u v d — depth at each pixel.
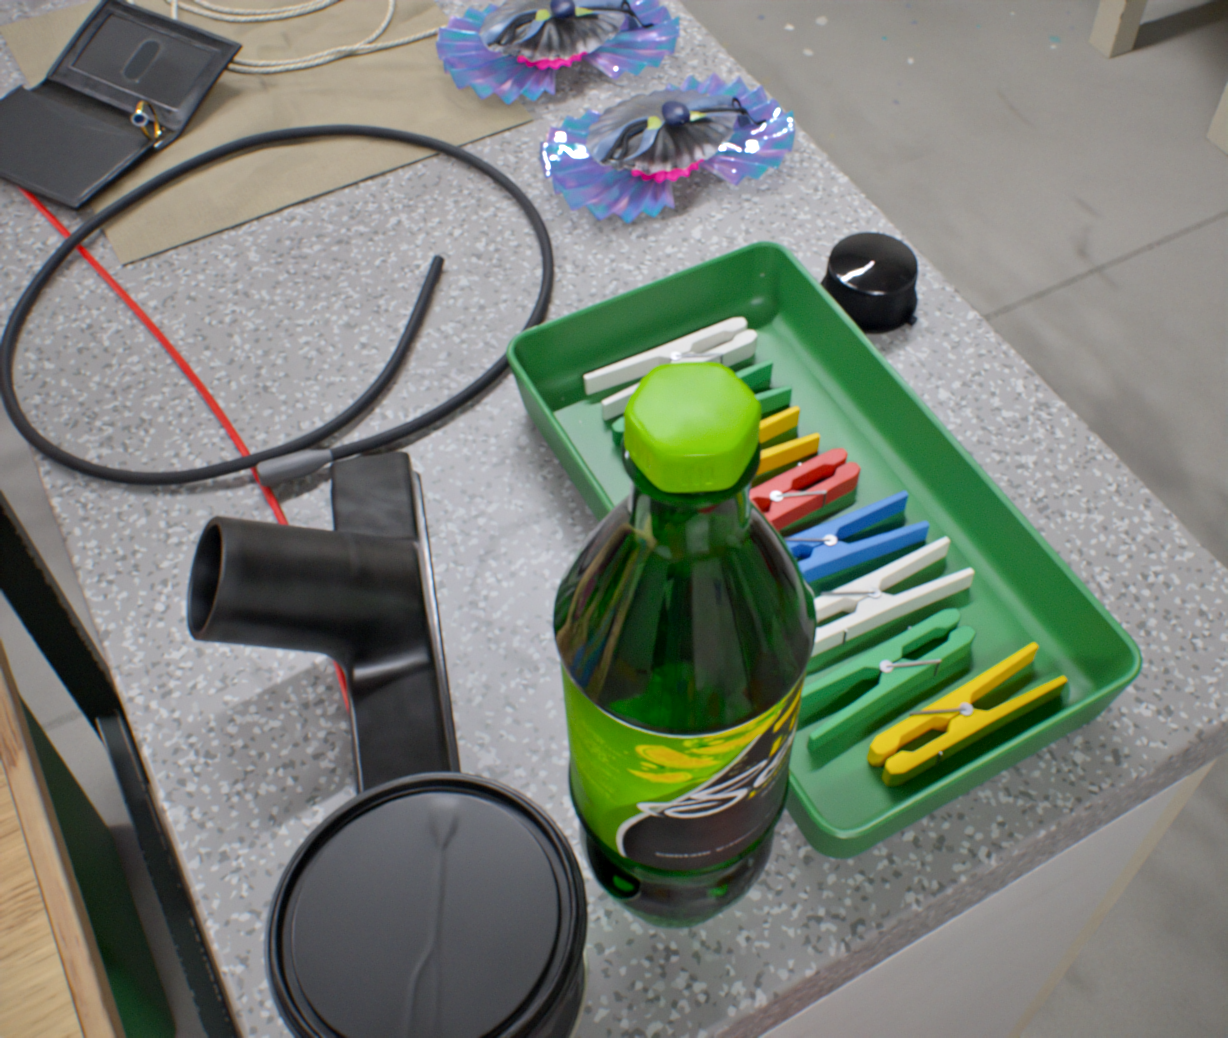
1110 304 1.885
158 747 0.476
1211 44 2.265
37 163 0.649
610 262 0.631
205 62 0.686
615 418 0.569
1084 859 0.532
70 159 0.651
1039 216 1.992
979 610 0.516
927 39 2.251
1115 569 0.534
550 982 0.380
